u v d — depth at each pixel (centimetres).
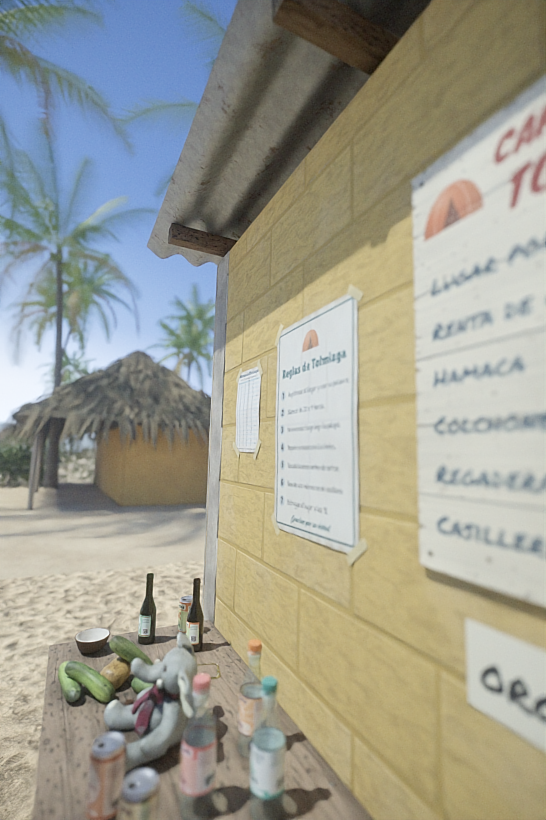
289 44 103.7
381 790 75.5
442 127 74.6
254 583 131.0
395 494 78.2
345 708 86.4
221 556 159.3
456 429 65.3
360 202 95.4
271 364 132.3
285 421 119.5
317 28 88.7
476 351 63.1
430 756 66.6
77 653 134.6
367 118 95.8
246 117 125.0
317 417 103.8
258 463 135.3
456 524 63.9
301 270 119.1
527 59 60.7
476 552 60.5
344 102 118.9
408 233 80.5
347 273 98.0
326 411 100.4
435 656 67.1
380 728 76.9
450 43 74.5
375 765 77.3
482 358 62.1
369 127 94.6
